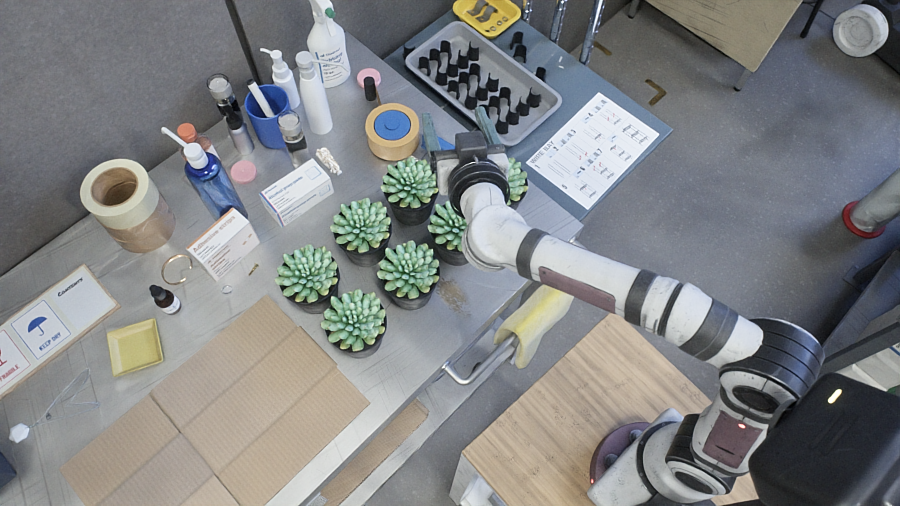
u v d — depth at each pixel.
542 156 1.513
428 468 1.941
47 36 0.980
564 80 1.610
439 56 1.585
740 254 2.263
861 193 2.378
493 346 1.960
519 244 0.636
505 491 1.076
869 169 2.423
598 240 2.275
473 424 1.999
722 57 2.638
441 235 1.162
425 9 1.673
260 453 1.080
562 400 1.141
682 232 2.295
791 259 2.259
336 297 1.103
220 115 1.374
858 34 2.585
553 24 1.620
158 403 1.115
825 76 2.607
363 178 1.317
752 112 2.524
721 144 2.457
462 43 1.650
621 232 2.290
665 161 2.420
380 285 1.219
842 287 2.218
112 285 1.208
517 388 2.049
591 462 1.090
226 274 1.222
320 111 1.292
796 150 2.453
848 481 0.387
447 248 1.145
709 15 2.427
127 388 1.128
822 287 2.216
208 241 1.156
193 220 1.269
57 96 1.060
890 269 1.985
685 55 2.638
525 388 2.049
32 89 1.020
